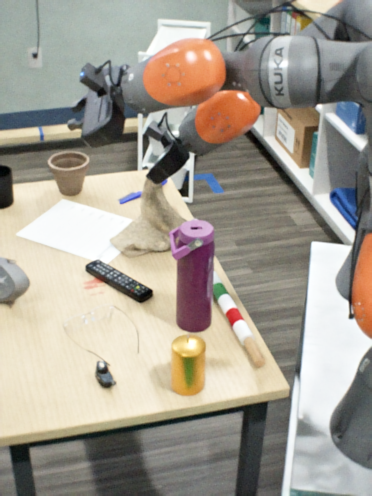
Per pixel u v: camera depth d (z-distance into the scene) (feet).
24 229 6.970
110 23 13.834
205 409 5.253
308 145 12.256
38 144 13.828
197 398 5.260
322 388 5.929
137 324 5.908
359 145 10.219
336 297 6.912
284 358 9.238
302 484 5.132
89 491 7.485
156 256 6.679
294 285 10.479
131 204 7.396
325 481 5.155
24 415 5.066
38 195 7.494
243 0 14.185
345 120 10.731
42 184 7.678
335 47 4.800
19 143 13.848
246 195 12.482
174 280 6.396
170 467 7.785
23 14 13.316
